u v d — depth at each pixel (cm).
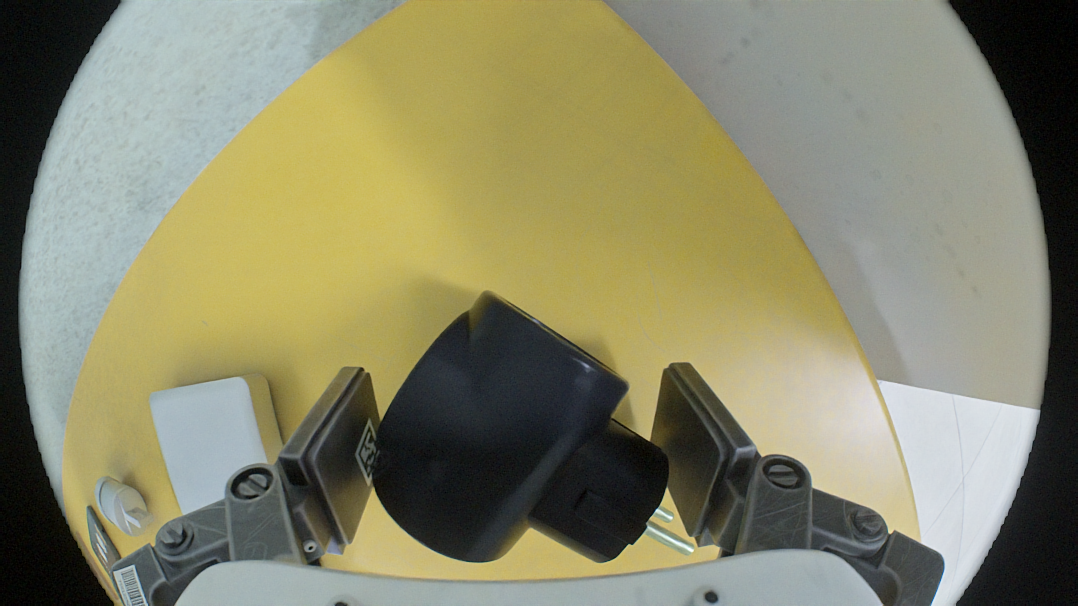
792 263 12.4
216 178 13.0
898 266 13.2
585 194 12.6
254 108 14.7
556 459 8.3
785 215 12.6
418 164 12.8
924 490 61.8
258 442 11.3
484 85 12.8
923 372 14.3
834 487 12.2
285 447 6.7
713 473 7.3
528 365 7.9
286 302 12.8
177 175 14.0
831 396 12.3
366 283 12.8
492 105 12.8
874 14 7.1
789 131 15.0
